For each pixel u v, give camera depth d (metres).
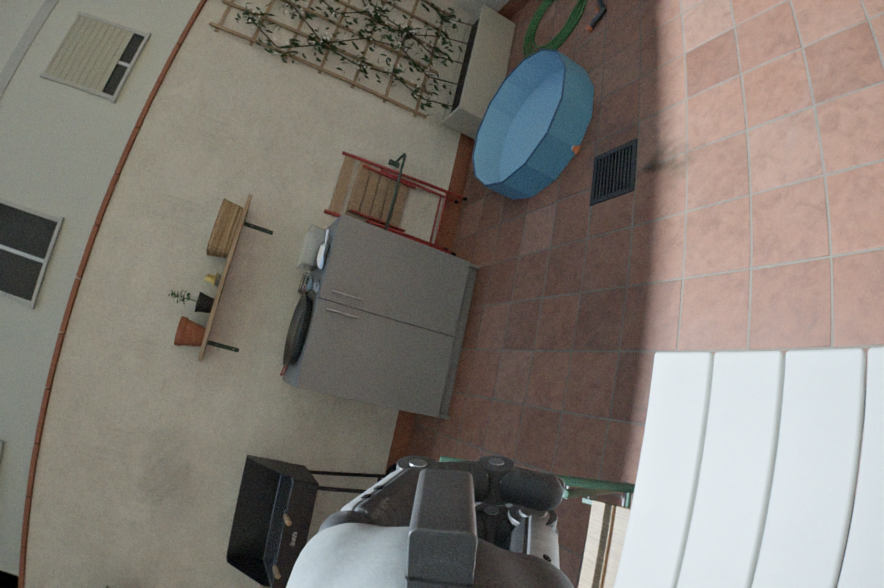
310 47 2.790
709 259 1.345
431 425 2.638
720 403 0.520
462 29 3.395
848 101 0.992
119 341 2.124
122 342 2.131
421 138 3.105
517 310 2.222
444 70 3.264
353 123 2.880
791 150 1.151
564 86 2.043
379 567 0.102
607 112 2.011
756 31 1.329
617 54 2.047
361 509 0.138
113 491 2.006
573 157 2.161
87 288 2.070
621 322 1.612
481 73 3.042
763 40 1.297
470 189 3.119
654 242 1.574
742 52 1.376
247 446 2.373
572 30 2.480
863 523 0.320
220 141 2.475
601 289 1.755
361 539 0.114
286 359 2.390
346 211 2.772
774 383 0.463
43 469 1.844
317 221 2.705
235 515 2.183
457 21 3.257
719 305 1.270
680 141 1.573
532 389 1.946
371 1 3.040
